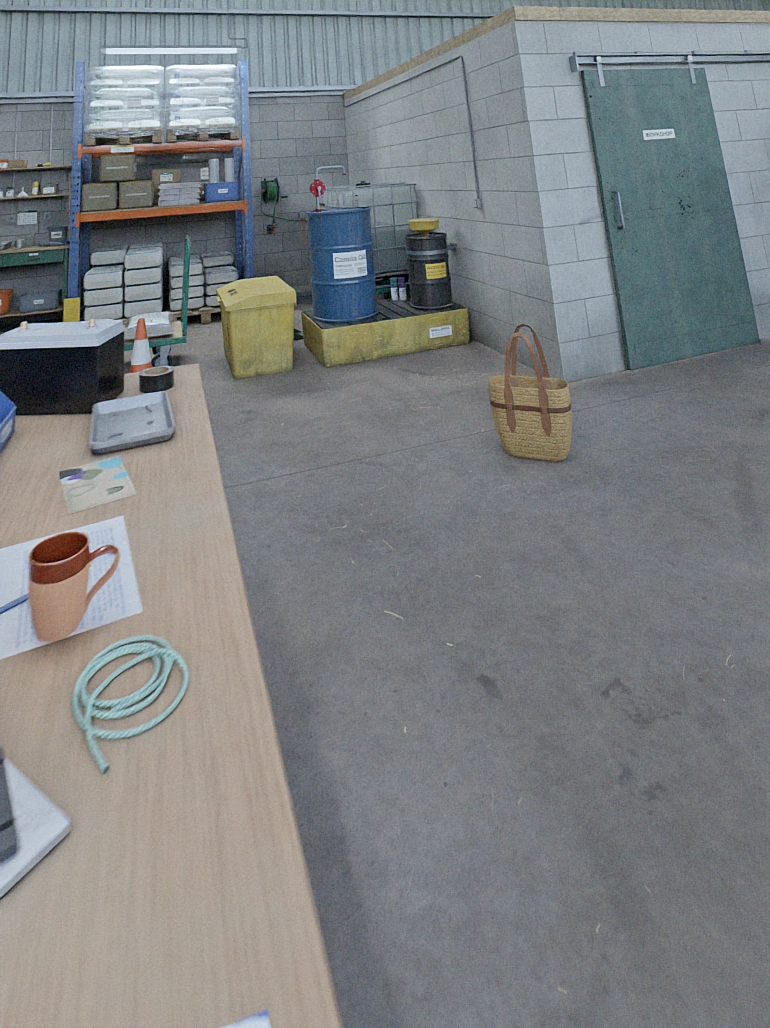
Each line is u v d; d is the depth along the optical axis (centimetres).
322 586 209.0
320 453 312.7
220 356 501.8
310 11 903.1
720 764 135.0
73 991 42.4
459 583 205.7
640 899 110.0
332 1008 40.9
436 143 570.2
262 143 813.1
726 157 470.7
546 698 157.2
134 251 635.4
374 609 195.9
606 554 214.9
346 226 495.4
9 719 67.3
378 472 288.4
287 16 902.5
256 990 42.1
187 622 82.0
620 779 133.8
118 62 817.4
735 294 434.7
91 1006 41.5
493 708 155.4
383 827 127.2
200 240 760.1
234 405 388.8
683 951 101.3
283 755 146.0
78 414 163.4
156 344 461.8
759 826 120.8
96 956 44.6
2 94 753.8
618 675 162.6
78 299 599.2
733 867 113.8
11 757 62.4
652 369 399.1
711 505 239.5
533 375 405.8
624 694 156.3
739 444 287.6
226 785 58.4
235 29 873.8
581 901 110.5
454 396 378.8
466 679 165.4
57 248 657.6
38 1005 41.6
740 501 240.4
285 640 184.7
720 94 484.7
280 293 459.7
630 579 200.7
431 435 325.1
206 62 852.4
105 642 78.9
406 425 340.3
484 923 108.3
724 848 117.4
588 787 132.6
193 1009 41.2
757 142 483.8
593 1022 92.9
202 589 88.8
